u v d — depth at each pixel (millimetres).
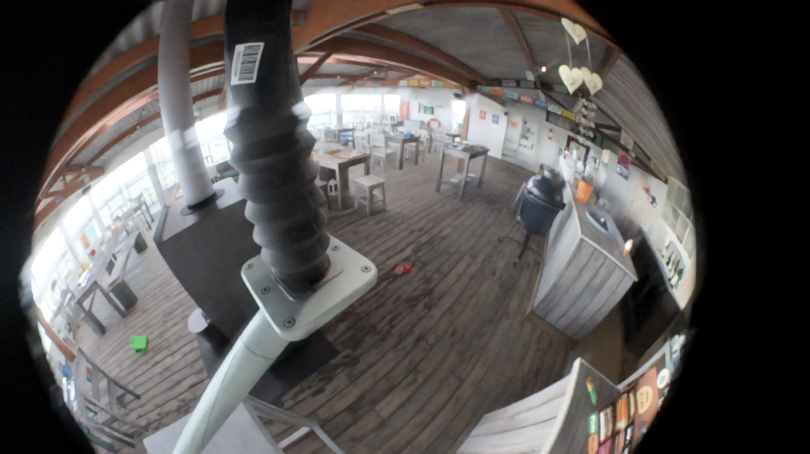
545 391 470
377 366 1369
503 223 2777
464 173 2966
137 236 2427
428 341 1498
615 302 715
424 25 1101
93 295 1181
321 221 86
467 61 2007
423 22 1026
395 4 433
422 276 2028
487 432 640
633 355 653
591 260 870
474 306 1710
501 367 1236
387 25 1149
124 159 2376
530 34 643
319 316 86
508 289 1818
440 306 1743
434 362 1359
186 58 311
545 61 1083
